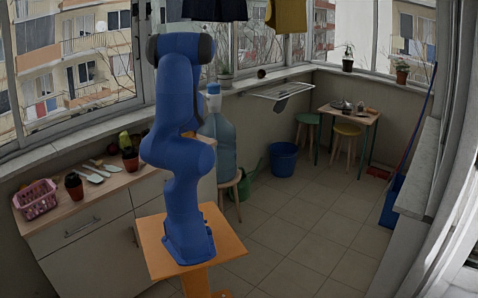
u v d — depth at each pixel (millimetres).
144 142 878
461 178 683
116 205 1254
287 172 2811
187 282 1078
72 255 1100
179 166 836
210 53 840
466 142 644
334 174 2892
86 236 1151
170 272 875
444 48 1591
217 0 1734
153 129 843
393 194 1989
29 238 901
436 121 1775
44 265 974
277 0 1930
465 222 689
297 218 2284
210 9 1667
